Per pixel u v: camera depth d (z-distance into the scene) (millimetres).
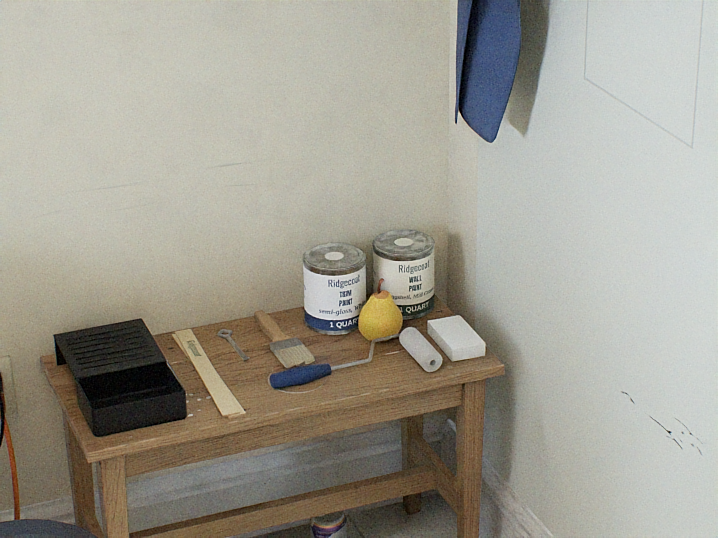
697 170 2303
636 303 2524
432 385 2840
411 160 3053
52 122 2775
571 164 2640
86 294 2920
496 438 3097
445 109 3037
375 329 2930
